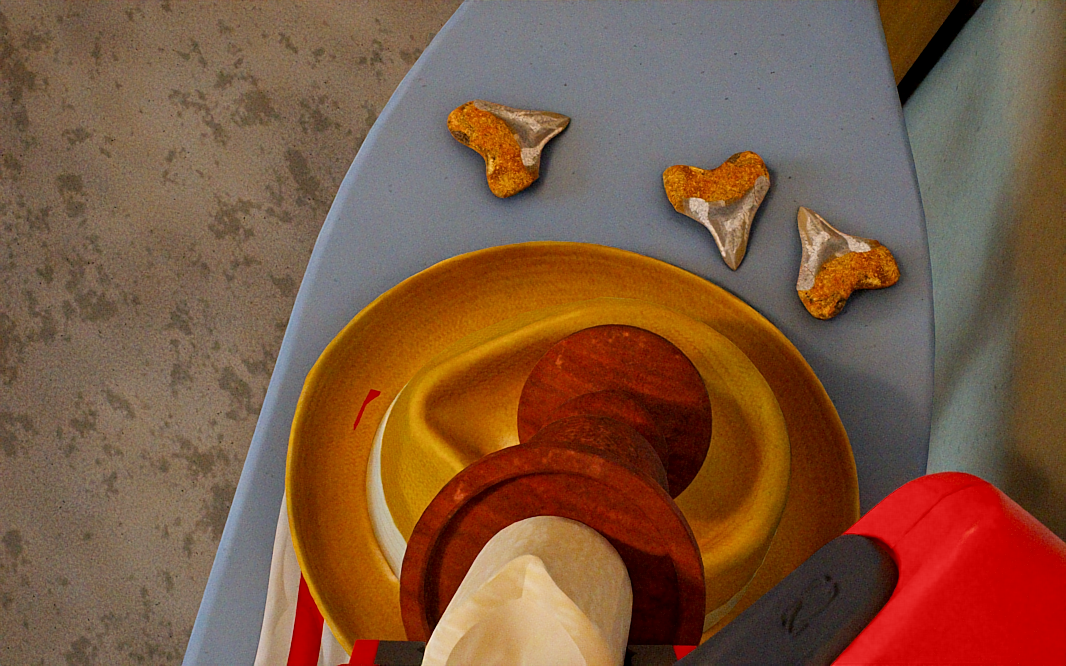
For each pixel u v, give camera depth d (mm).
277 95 1726
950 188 1166
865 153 808
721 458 629
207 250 1648
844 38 832
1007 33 1121
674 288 755
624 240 771
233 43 1742
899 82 1333
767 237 782
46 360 1582
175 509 1544
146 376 1590
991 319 992
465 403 629
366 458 710
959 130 1182
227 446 1574
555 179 778
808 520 723
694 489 620
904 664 120
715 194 772
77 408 1568
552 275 754
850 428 750
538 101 793
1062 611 124
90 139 1677
